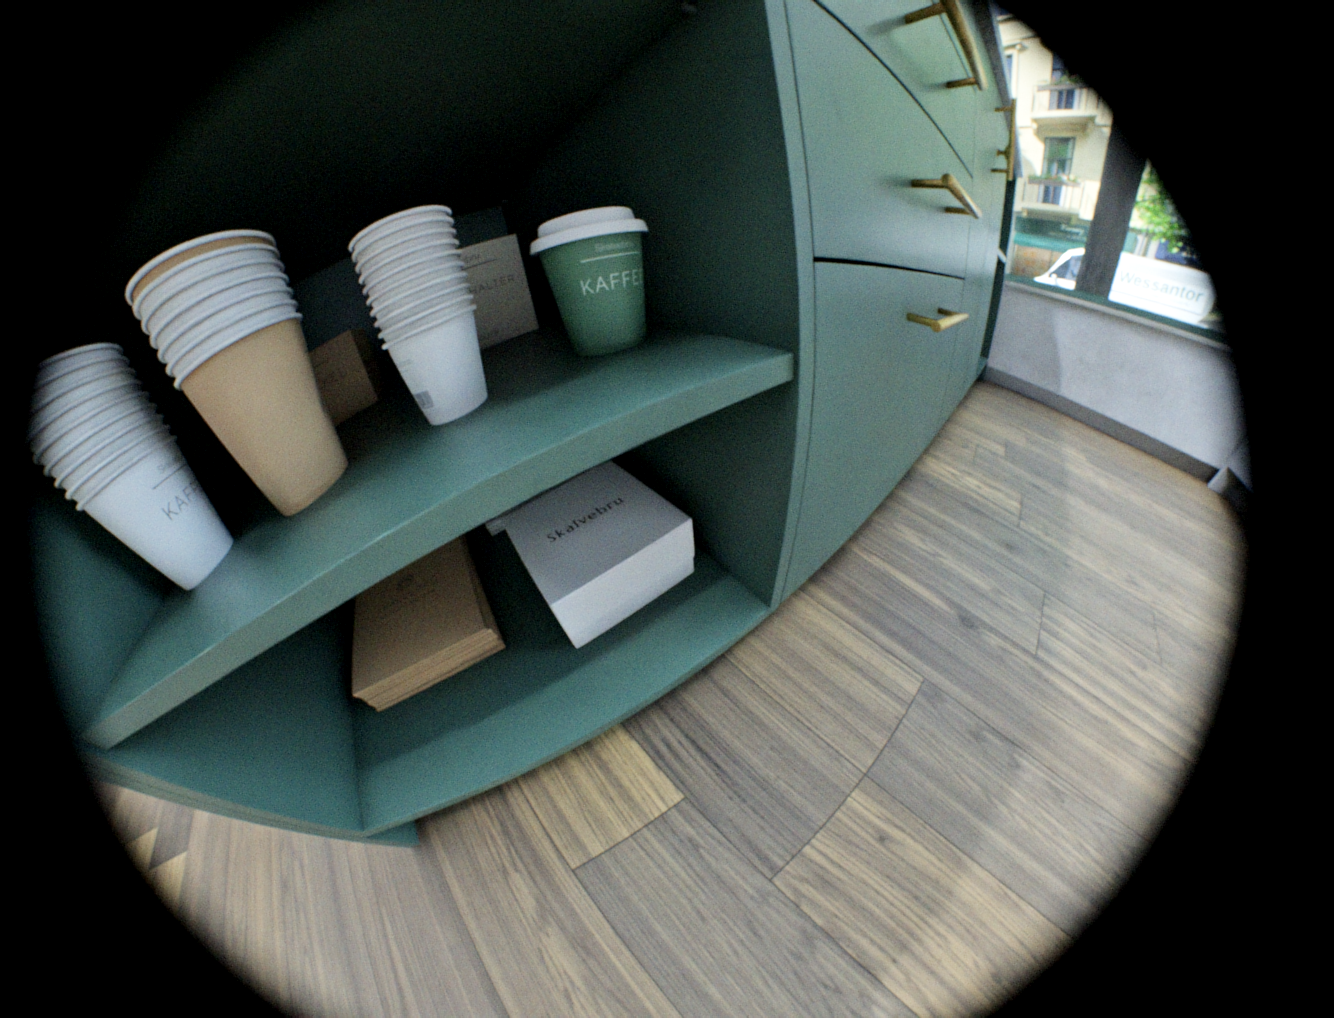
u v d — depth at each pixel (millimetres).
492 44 80
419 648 319
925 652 351
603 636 361
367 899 178
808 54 75
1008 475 555
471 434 166
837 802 251
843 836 218
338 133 97
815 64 80
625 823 283
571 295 206
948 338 383
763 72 82
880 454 354
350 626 404
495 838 268
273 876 161
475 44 76
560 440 139
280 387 119
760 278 178
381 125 113
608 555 333
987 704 259
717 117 119
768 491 277
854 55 80
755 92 93
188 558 107
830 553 392
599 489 417
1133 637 191
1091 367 550
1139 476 389
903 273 218
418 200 279
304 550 116
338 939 129
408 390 323
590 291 202
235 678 152
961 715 266
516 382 223
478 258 328
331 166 126
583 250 181
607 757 351
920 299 261
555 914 198
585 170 238
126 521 68
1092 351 525
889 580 458
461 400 188
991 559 416
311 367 144
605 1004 119
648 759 343
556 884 226
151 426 81
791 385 205
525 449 139
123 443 63
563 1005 118
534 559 344
